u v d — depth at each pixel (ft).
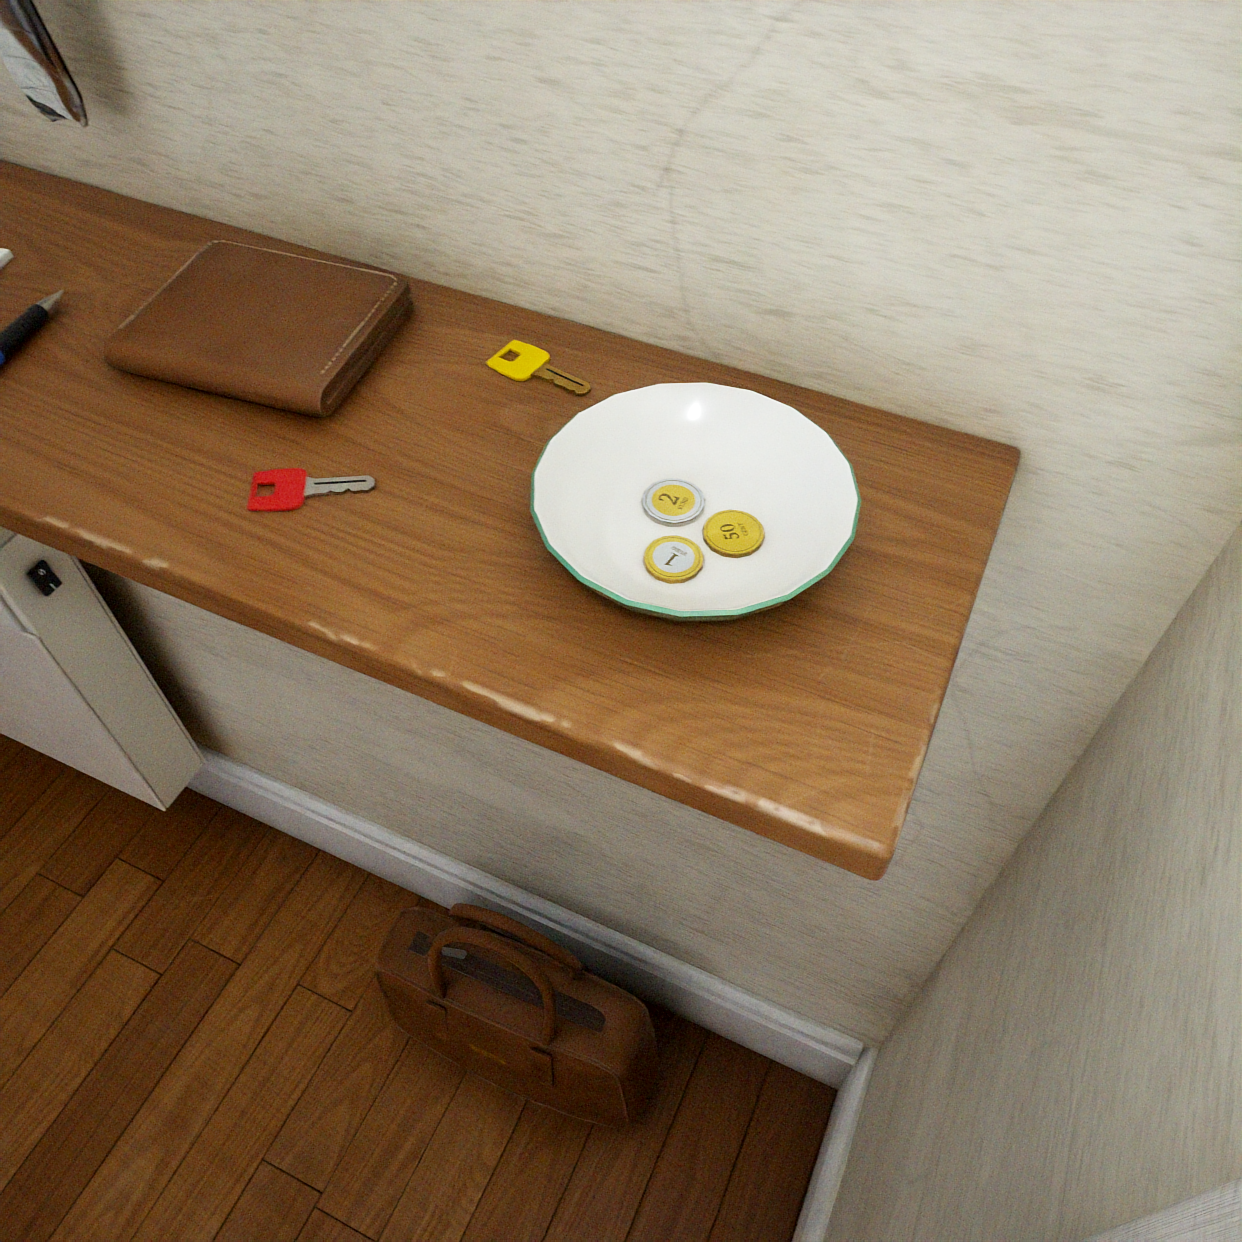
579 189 1.441
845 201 1.287
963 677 1.845
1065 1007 1.375
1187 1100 0.896
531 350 1.558
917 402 1.460
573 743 1.164
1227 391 1.256
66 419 1.472
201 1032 3.795
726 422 1.379
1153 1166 0.917
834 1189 3.095
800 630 1.233
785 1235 3.390
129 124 1.726
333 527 1.340
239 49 1.516
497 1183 3.485
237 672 3.335
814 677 1.191
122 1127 3.596
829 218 1.313
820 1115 3.616
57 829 4.305
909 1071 2.527
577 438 1.331
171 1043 3.771
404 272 1.704
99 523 1.345
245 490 1.382
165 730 3.617
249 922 4.054
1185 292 1.192
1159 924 1.128
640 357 1.558
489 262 1.609
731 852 2.757
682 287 1.488
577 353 1.565
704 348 1.552
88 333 1.597
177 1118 3.613
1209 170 1.090
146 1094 3.662
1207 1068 0.880
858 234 1.312
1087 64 1.067
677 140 1.324
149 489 1.384
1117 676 1.682
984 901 2.328
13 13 1.539
